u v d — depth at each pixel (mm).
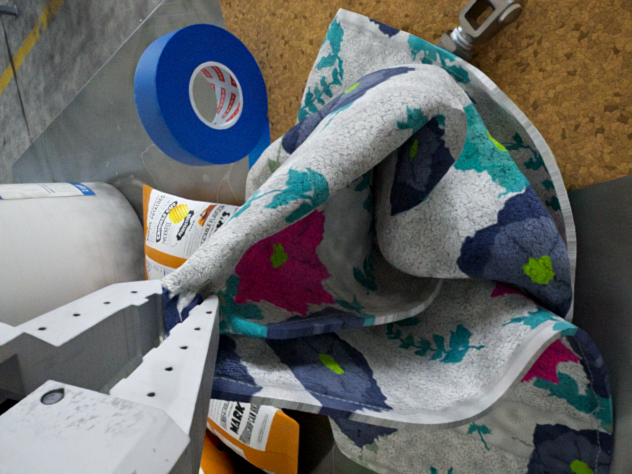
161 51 295
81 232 460
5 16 3007
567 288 209
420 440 312
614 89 218
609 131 221
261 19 352
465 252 213
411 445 317
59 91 2659
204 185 430
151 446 94
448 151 190
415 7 274
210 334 139
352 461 359
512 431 271
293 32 335
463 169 225
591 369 218
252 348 179
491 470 283
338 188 170
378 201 258
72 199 481
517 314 216
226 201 413
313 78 311
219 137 329
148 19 452
